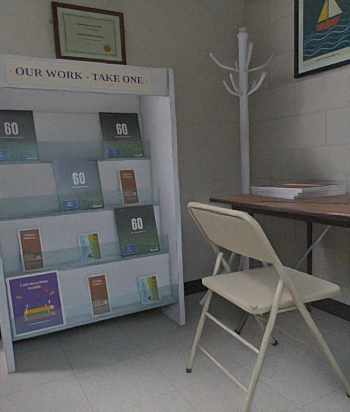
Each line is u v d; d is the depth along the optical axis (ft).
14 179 5.539
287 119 6.905
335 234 6.265
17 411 4.248
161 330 6.144
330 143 6.144
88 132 6.240
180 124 7.185
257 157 7.747
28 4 5.707
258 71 7.428
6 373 5.038
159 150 6.210
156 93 5.623
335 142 6.058
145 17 6.610
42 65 4.817
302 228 6.890
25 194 5.636
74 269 5.592
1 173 5.447
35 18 5.775
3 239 5.319
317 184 5.659
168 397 4.397
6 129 5.576
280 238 7.428
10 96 5.684
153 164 6.477
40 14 5.802
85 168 5.984
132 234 6.128
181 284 6.190
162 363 5.141
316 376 4.704
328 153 6.201
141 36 6.615
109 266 5.852
